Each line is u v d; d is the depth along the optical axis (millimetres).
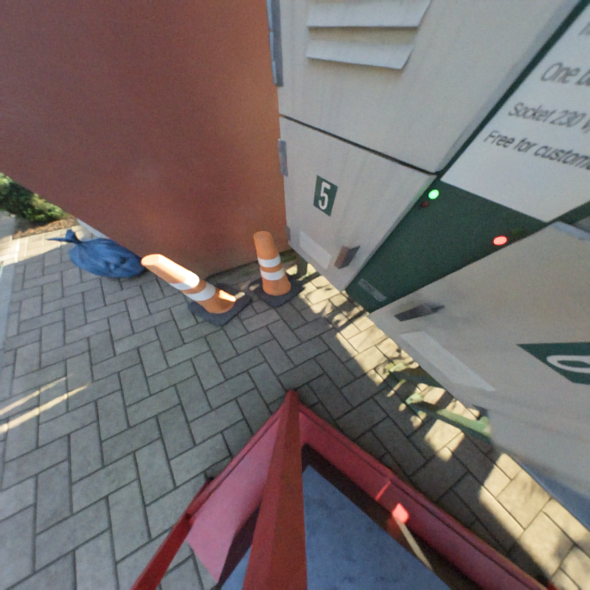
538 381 228
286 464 222
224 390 662
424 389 672
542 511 504
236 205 599
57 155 333
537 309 183
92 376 686
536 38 105
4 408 623
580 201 136
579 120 118
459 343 295
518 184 155
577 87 112
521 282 180
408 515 404
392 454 566
